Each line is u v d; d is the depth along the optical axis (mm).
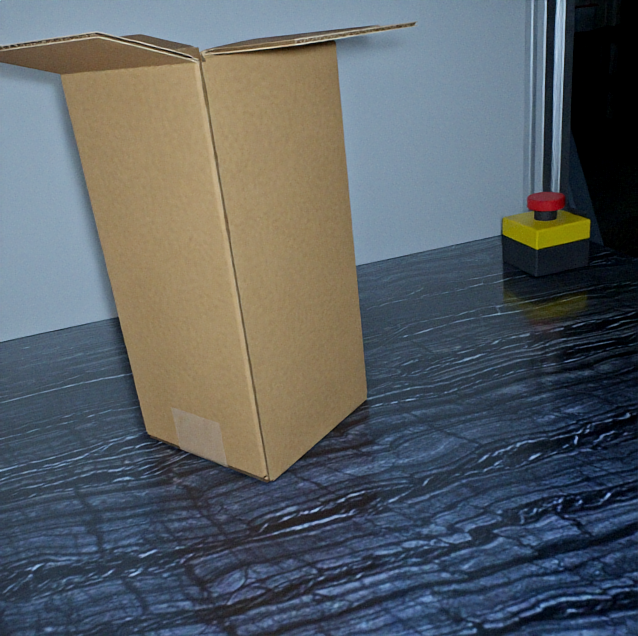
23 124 680
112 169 431
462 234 875
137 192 425
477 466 453
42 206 712
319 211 457
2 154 684
